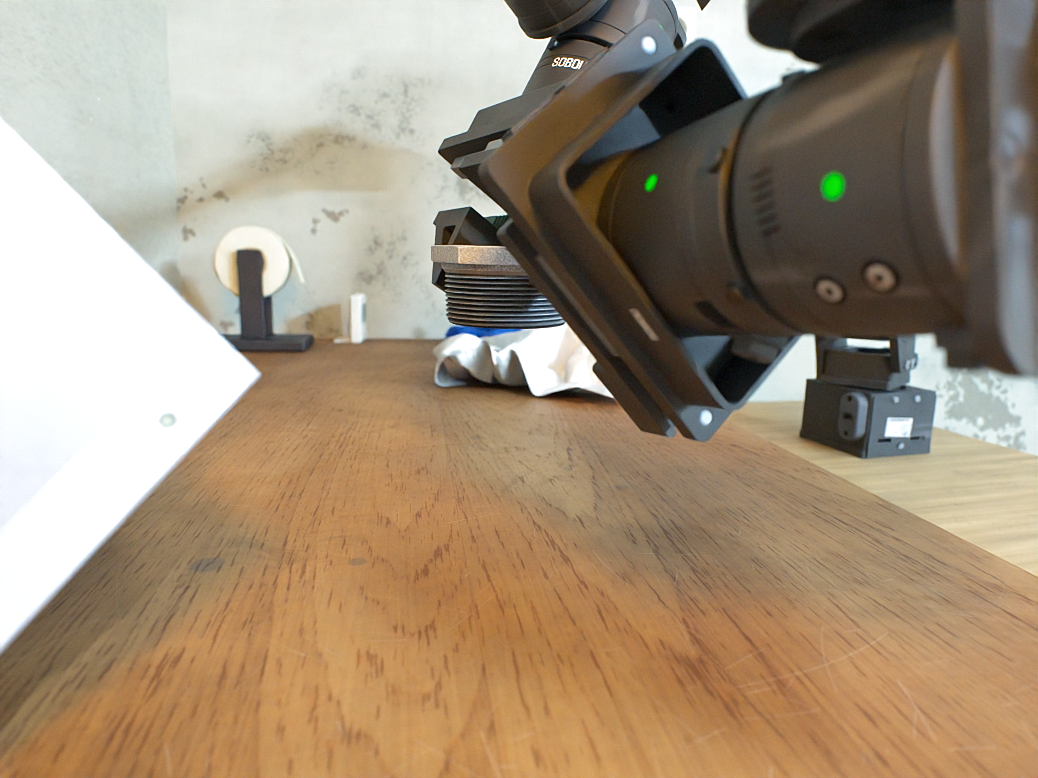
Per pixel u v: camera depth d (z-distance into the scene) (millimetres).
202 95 1007
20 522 120
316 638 213
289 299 1083
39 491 121
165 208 982
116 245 124
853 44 130
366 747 165
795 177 118
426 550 282
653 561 276
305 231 1067
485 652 208
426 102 1060
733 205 138
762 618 231
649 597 245
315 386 651
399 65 1043
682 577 262
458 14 1043
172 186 1010
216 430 473
